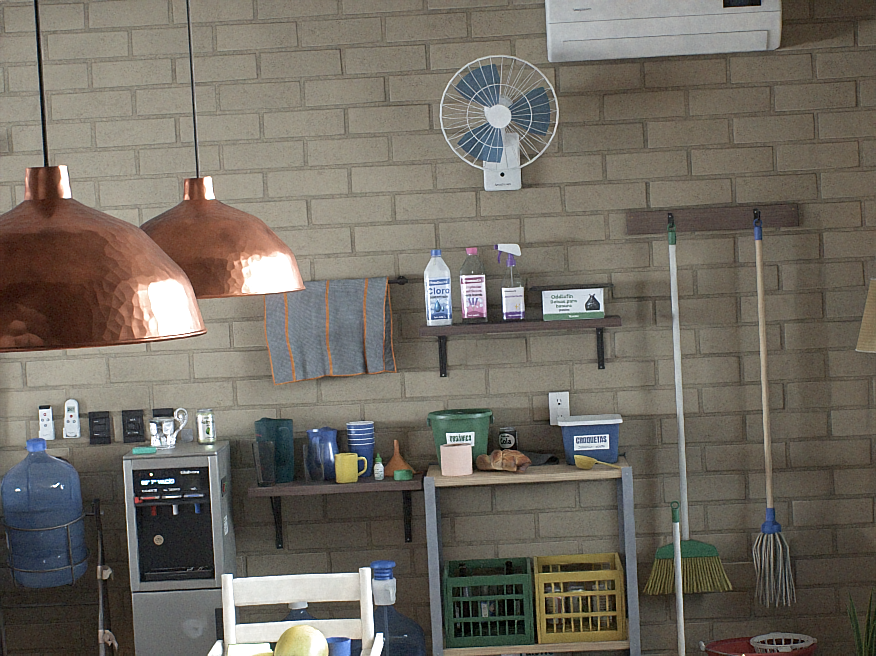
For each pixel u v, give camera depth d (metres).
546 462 7.618
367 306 7.662
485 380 7.746
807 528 7.741
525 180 7.698
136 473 7.383
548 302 7.567
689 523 7.749
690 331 7.712
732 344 7.708
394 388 7.756
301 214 7.729
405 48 7.685
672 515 7.400
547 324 7.524
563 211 7.704
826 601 7.751
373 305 7.658
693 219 7.669
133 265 2.628
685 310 7.708
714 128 7.669
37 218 2.649
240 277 3.910
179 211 4.001
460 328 7.534
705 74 7.659
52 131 7.740
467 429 7.527
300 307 7.680
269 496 7.508
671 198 7.687
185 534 7.515
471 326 7.532
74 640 7.842
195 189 4.030
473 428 7.534
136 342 2.586
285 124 7.713
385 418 7.762
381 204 7.720
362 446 7.652
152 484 7.383
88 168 7.743
